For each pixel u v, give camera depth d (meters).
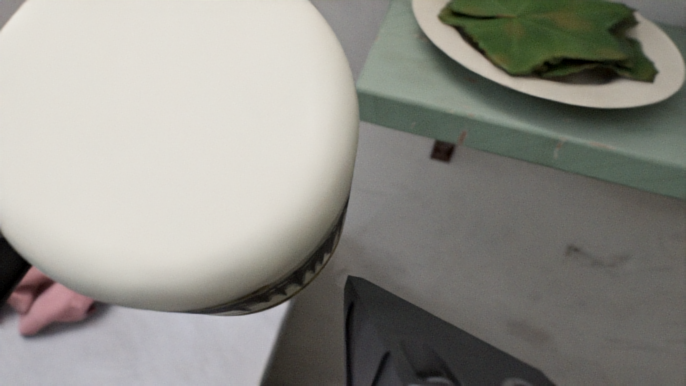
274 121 0.094
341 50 0.103
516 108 0.292
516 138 0.286
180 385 0.490
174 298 0.091
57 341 0.506
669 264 0.578
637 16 0.357
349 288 0.132
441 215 0.609
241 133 0.093
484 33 0.305
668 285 0.601
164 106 0.094
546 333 0.724
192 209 0.090
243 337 0.532
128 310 0.537
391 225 0.642
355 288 0.125
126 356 0.503
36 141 0.091
